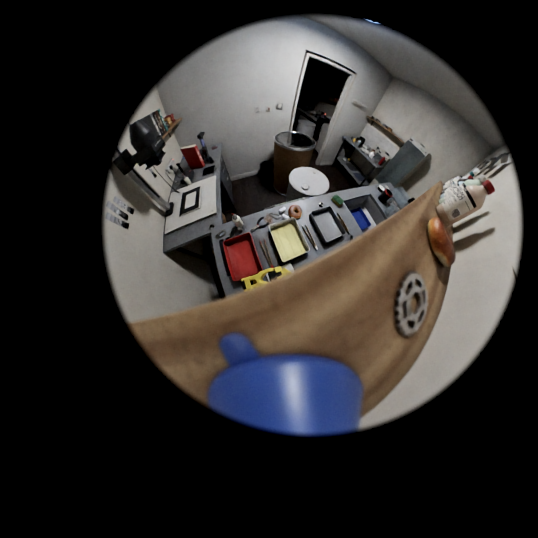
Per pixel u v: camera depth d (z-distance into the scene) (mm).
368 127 1823
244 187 1777
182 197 619
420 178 1412
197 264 872
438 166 1060
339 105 1322
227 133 1035
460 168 755
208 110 636
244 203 1653
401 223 125
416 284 91
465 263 105
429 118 813
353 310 67
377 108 1430
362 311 68
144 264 244
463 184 168
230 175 1651
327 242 709
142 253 248
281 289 63
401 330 62
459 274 103
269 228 638
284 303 60
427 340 61
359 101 1267
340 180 2522
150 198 366
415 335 63
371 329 62
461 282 87
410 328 63
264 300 57
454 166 829
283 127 1382
